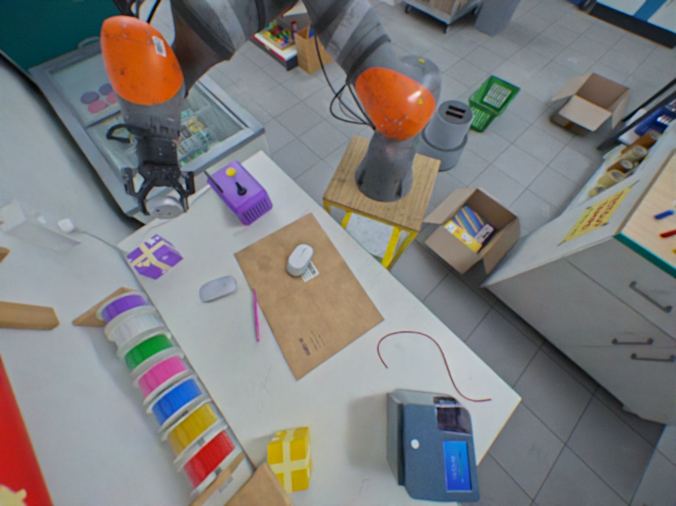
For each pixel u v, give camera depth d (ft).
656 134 5.741
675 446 4.256
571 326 4.031
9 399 0.742
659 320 2.933
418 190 3.206
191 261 2.498
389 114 1.961
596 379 4.396
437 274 5.472
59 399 1.111
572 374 4.693
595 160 6.735
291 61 8.063
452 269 5.518
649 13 8.508
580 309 3.681
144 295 1.652
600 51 8.653
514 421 4.401
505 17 8.521
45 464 0.915
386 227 5.020
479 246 5.510
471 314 5.132
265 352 2.164
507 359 4.796
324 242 2.562
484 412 1.986
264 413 1.986
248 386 2.061
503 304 5.212
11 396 0.754
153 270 2.307
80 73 4.092
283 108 7.553
